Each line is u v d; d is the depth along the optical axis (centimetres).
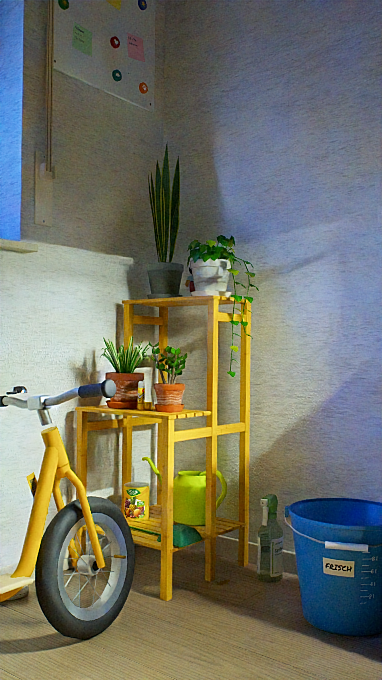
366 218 175.1
